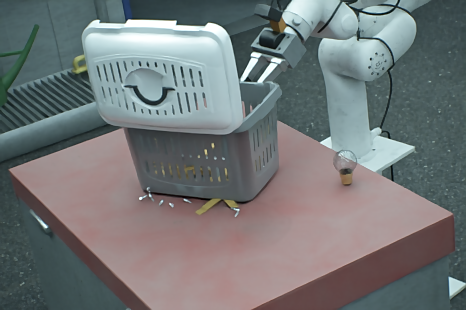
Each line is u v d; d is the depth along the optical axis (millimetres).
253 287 1699
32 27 4196
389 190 1929
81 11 4285
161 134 1946
